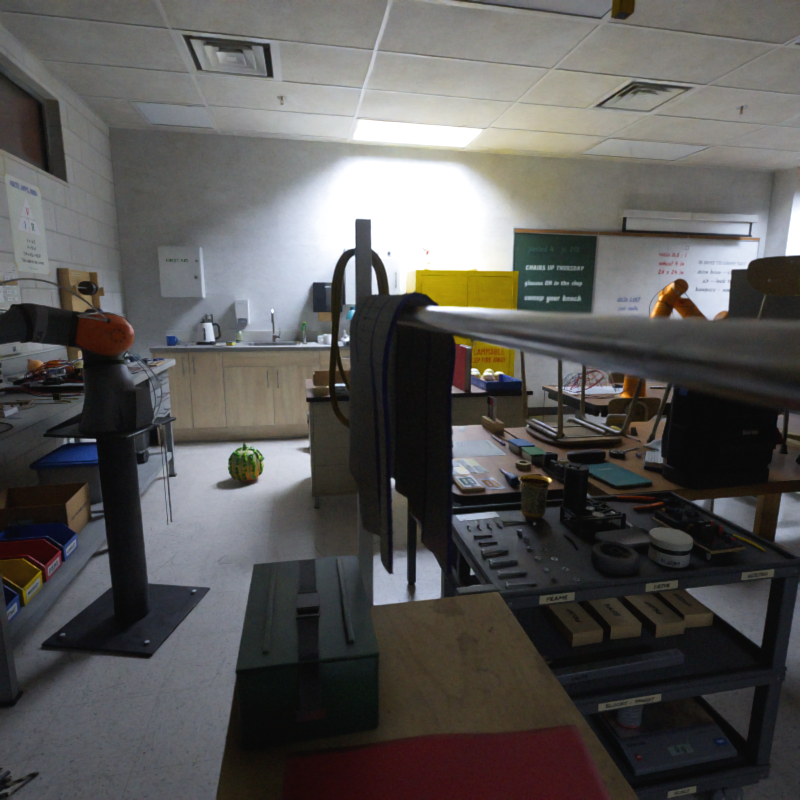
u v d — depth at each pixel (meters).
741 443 1.615
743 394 0.112
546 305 5.867
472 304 5.226
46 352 3.377
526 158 5.527
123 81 3.736
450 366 0.460
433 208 5.427
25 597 1.916
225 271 5.131
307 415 4.637
